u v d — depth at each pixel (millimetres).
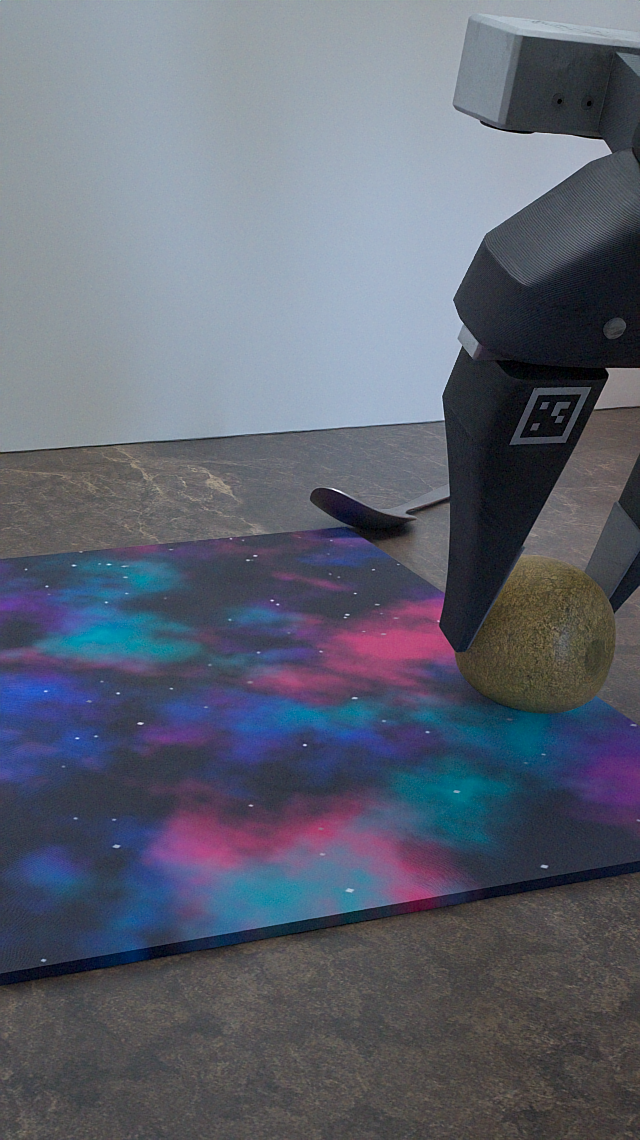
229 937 369
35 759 464
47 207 842
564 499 771
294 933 375
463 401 423
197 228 872
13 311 851
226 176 870
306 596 613
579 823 424
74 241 852
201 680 526
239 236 881
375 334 923
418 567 661
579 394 417
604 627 480
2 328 851
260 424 914
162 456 862
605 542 497
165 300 877
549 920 380
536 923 379
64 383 870
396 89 889
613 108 427
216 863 402
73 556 666
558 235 389
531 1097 314
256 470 830
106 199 852
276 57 862
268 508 755
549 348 397
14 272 845
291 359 910
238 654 550
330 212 895
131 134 847
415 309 928
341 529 707
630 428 933
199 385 896
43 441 874
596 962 362
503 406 411
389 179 902
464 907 387
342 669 536
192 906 381
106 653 551
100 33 828
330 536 696
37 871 398
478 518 442
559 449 430
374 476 817
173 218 866
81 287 859
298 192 886
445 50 893
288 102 871
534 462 430
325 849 409
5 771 456
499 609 481
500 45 415
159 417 893
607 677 538
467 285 402
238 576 638
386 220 907
